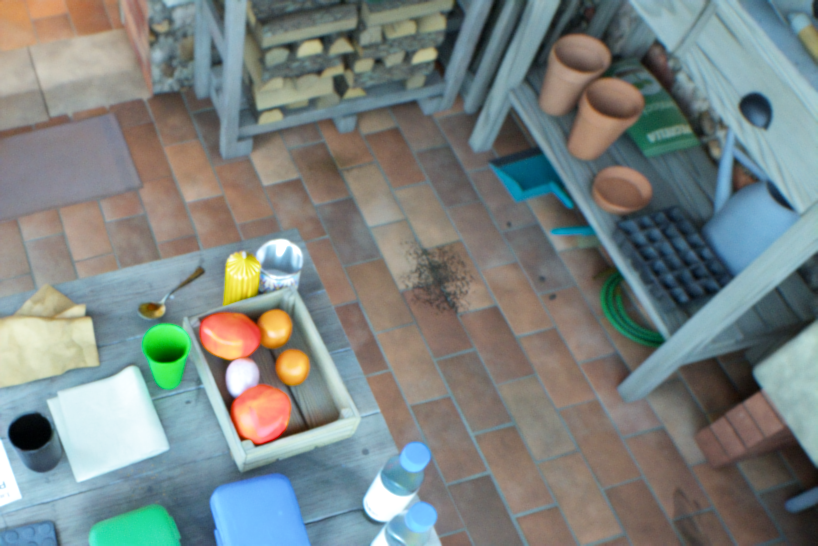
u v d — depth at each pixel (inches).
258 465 45.53
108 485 45.74
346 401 44.94
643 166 82.69
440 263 89.23
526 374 83.34
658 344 84.22
